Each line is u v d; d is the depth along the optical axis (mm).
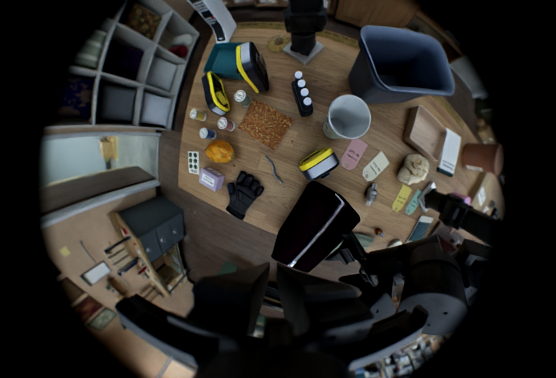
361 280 164
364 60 117
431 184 213
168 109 1160
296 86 218
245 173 348
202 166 378
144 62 616
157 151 1578
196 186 409
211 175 337
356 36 626
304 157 301
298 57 216
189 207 1720
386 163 251
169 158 1548
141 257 1121
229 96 293
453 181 187
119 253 868
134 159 1853
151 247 1180
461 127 131
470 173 147
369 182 278
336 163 173
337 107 196
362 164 271
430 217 238
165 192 1794
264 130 299
